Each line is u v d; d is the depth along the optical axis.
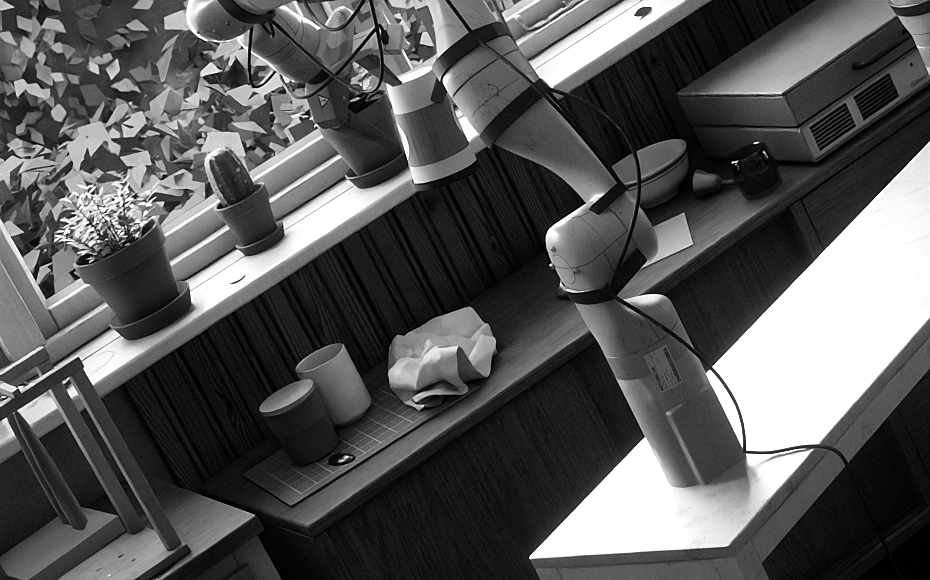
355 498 3.379
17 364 3.316
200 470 3.716
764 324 3.261
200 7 3.122
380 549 3.415
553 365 3.499
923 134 3.754
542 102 2.869
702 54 4.050
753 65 3.838
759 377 3.116
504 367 3.545
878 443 3.789
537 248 3.941
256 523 3.295
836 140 3.703
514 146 2.885
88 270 3.561
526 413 3.500
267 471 3.601
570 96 2.839
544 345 3.549
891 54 3.732
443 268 3.870
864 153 3.708
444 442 3.433
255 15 3.105
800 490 2.843
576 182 2.896
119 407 3.668
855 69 3.701
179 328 3.556
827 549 3.760
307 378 3.587
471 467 3.468
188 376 3.699
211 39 3.156
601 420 3.553
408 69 3.943
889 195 3.466
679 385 2.886
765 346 3.194
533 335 3.605
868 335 3.077
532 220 3.934
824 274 3.319
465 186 3.878
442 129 3.465
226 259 3.767
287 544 3.471
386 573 3.421
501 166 3.907
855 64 3.697
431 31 3.787
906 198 3.427
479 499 3.476
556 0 4.049
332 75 3.094
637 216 2.852
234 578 3.308
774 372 3.108
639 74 4.004
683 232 3.697
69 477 3.642
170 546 3.282
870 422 2.942
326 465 3.513
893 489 3.806
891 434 3.773
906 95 3.753
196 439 3.710
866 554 3.757
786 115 3.673
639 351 2.871
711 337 3.648
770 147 3.757
